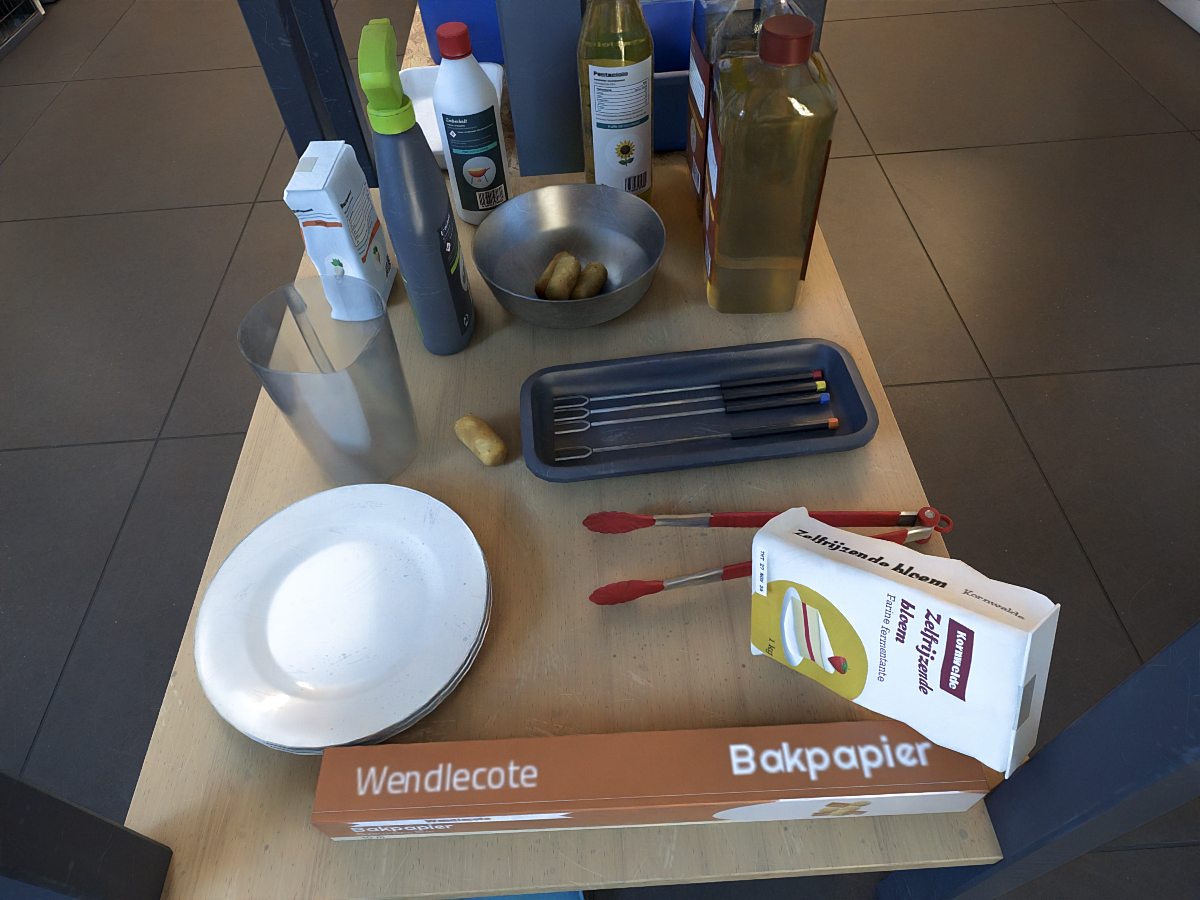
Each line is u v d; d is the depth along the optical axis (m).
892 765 0.450
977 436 1.036
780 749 0.459
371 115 0.599
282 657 0.543
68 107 1.800
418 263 0.668
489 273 0.771
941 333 1.164
